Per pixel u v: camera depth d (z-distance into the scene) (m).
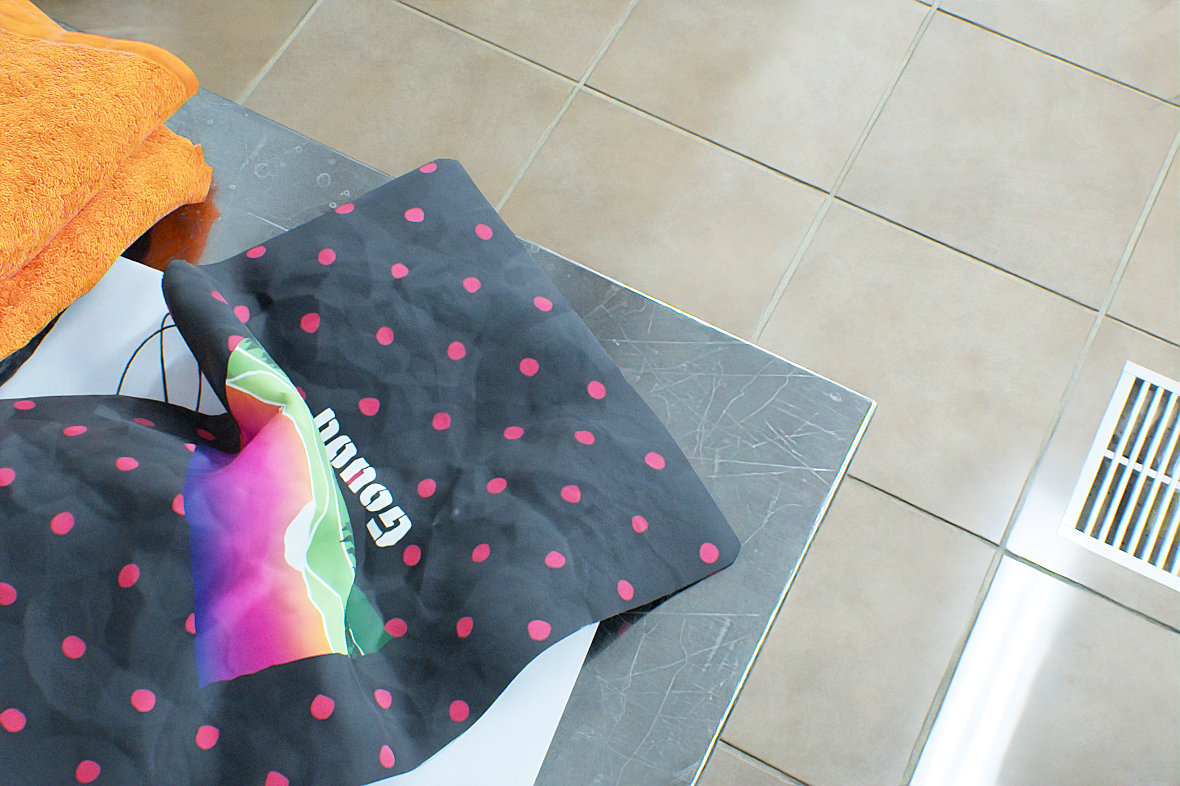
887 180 1.874
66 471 0.580
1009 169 1.893
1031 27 1.995
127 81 0.669
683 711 0.616
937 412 1.735
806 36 1.967
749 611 0.637
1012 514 1.685
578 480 0.639
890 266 1.819
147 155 0.678
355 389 0.663
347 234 0.686
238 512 0.570
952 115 1.925
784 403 0.681
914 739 1.565
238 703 0.580
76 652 0.565
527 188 1.835
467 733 0.605
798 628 1.609
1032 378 1.763
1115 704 1.596
